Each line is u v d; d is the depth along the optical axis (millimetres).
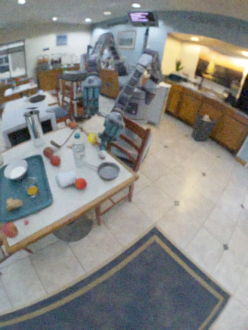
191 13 1594
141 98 1410
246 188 1803
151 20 870
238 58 1832
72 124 1037
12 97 3526
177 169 1979
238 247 1098
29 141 920
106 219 1335
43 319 543
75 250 1066
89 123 2739
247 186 1840
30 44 3092
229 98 2149
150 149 2270
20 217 508
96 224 1283
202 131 2492
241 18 950
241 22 1023
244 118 1995
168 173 1900
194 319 612
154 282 912
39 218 526
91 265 988
